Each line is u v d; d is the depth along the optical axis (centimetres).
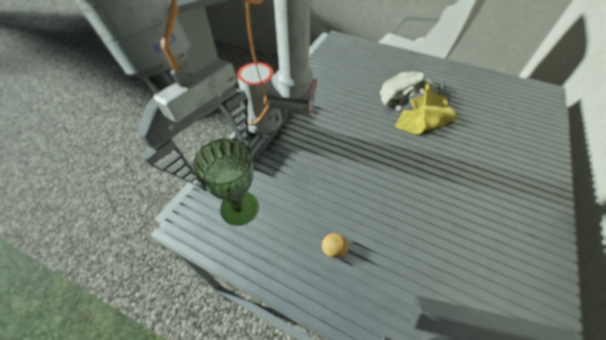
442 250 85.0
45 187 201.7
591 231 97.1
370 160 104.3
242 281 78.9
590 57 134.1
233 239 86.3
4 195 198.0
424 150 108.0
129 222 184.8
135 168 211.3
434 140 110.6
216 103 38.0
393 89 118.8
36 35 328.3
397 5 215.0
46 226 183.6
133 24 27.4
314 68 138.9
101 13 26.5
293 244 85.2
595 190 101.8
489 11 193.9
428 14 210.7
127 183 203.3
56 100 258.7
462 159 104.2
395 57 144.1
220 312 152.5
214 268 81.1
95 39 322.0
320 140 111.3
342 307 74.8
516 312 73.7
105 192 198.8
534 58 199.8
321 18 247.7
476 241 85.5
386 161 103.9
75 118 244.2
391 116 118.2
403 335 70.8
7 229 182.5
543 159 103.9
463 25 142.3
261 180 100.3
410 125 114.3
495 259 82.1
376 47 149.9
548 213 90.8
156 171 209.5
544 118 116.8
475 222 89.4
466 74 135.5
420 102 116.5
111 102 256.4
